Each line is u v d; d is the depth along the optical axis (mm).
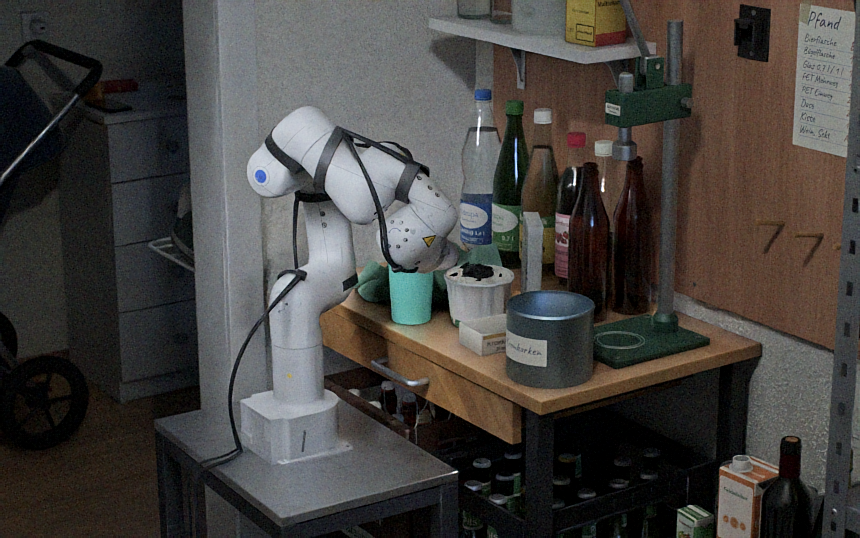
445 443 2897
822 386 2648
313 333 2673
